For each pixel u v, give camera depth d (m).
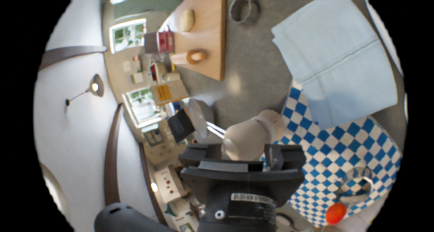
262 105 0.245
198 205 3.159
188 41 0.413
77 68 0.641
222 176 0.075
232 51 0.262
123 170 1.646
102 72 1.657
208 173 0.078
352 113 0.081
